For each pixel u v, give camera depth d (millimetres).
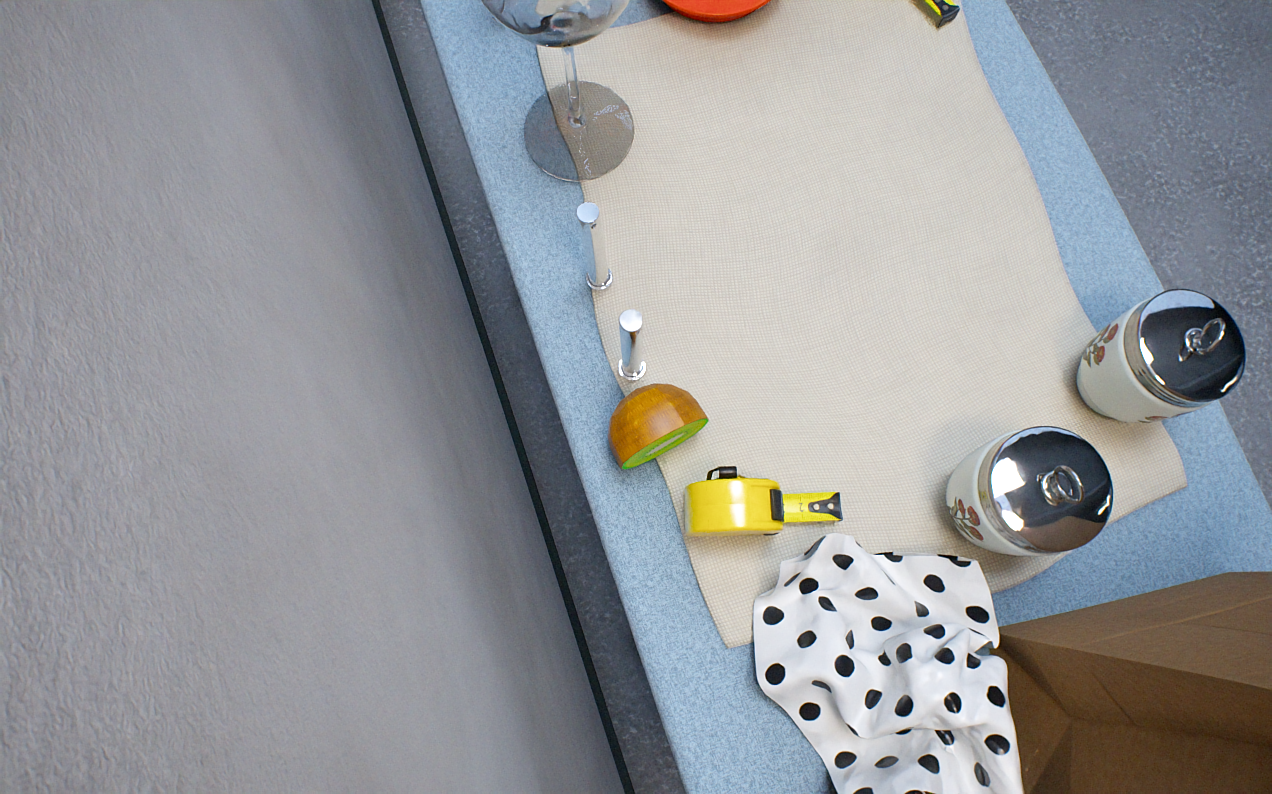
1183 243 1430
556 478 1338
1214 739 292
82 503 134
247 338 241
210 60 294
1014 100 509
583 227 396
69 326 147
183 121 245
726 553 441
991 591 435
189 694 147
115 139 192
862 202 491
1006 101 508
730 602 435
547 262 485
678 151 501
